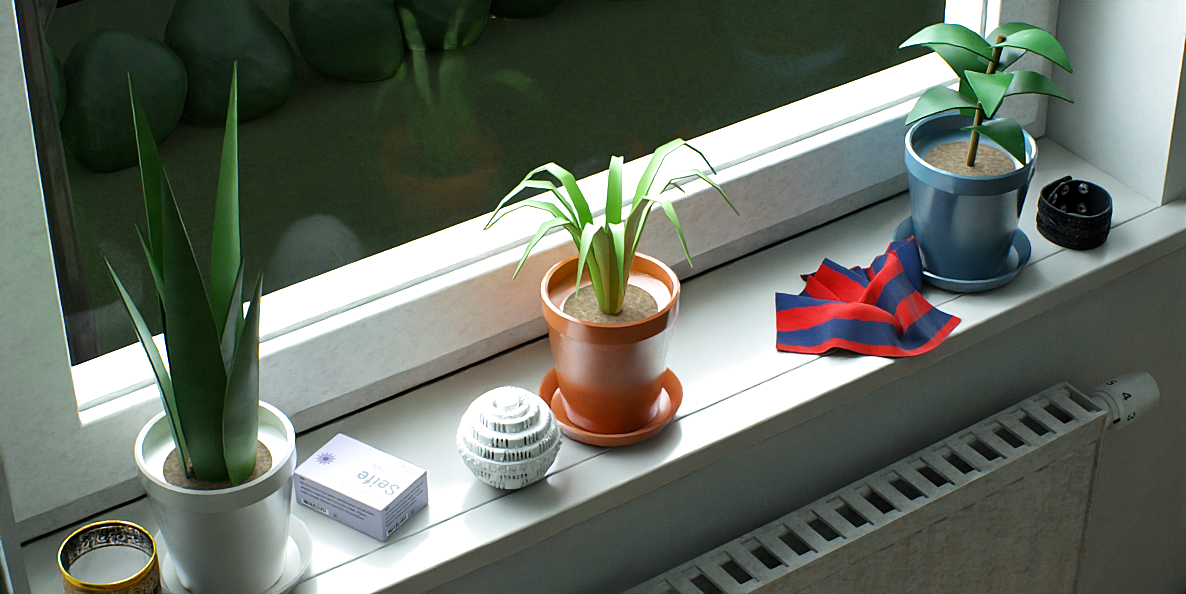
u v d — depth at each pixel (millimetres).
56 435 1744
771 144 2101
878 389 2094
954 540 2129
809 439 2068
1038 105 2313
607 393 1882
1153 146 2212
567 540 1936
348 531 1820
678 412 1951
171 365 1636
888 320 2024
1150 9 2150
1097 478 2224
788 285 2113
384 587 1765
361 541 1810
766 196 2098
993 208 2046
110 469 1792
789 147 2105
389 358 1916
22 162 1609
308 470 1831
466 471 1885
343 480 1821
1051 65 2294
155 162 1597
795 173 2107
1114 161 2268
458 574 1806
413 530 1821
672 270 1901
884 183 2225
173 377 1643
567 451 1907
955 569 2149
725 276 2126
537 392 1976
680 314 2074
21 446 1728
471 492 1862
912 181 2075
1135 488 2468
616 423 1907
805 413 1971
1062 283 2115
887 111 2162
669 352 2025
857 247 2166
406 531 1820
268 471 1677
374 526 1805
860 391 2003
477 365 2009
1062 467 2176
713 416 1947
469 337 1959
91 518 1870
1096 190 2191
